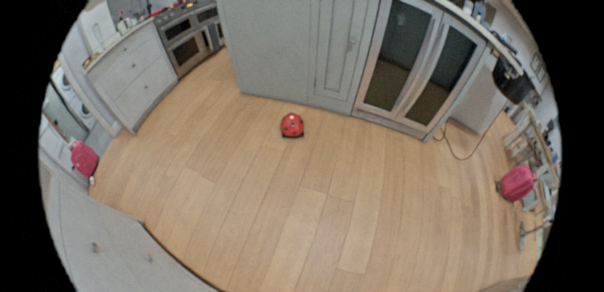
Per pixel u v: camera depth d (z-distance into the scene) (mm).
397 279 540
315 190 809
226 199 777
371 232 687
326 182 831
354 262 615
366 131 1008
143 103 1040
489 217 594
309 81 935
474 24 212
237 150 934
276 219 733
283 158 905
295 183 829
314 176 849
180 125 1063
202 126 1045
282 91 1075
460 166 857
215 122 1059
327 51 726
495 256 390
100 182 742
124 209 666
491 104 718
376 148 940
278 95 1119
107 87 560
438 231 641
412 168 863
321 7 524
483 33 206
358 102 940
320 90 968
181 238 643
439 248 585
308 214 746
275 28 681
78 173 549
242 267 602
